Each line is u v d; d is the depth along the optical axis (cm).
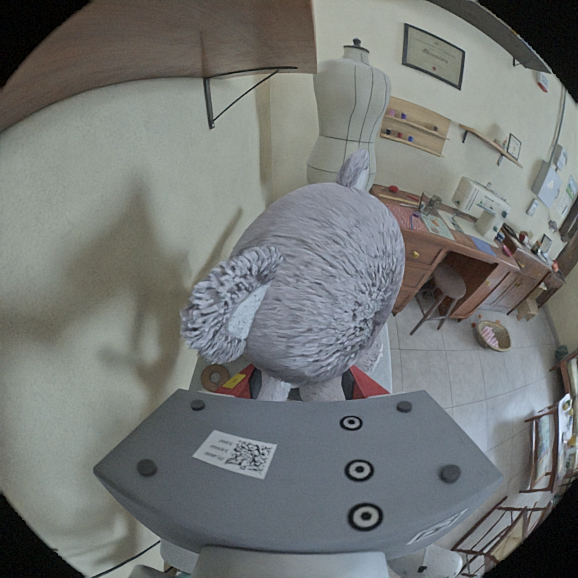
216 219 52.6
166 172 27.8
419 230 75.0
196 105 27.8
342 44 42.0
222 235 58.7
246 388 11.6
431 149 75.9
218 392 10.2
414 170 91.5
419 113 61.7
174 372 38.8
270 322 9.0
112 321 21.6
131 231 23.5
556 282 66.6
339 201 10.5
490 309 132.8
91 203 15.0
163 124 22.1
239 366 32.0
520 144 34.9
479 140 56.5
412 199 95.4
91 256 16.9
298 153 100.6
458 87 36.9
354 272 9.1
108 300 20.7
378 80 37.5
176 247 36.4
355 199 10.7
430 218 83.3
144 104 16.0
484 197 62.3
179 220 35.6
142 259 27.1
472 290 96.9
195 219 41.7
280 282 8.8
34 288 8.9
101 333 19.4
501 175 64.4
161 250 31.8
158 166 25.2
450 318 131.2
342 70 36.4
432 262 87.2
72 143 8.8
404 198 94.7
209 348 7.3
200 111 30.0
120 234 21.4
